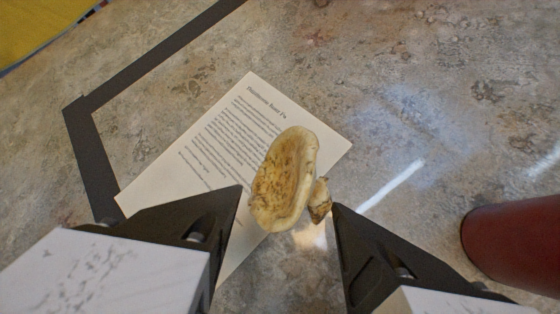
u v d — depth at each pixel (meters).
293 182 0.105
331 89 0.209
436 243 0.150
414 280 0.064
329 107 0.203
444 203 0.157
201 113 0.233
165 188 0.211
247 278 0.168
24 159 0.269
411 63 0.200
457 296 0.058
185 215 0.075
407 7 0.223
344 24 0.233
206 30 0.278
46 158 0.261
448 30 0.204
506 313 0.057
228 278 0.171
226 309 0.164
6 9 0.300
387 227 0.159
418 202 0.161
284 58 0.235
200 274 0.051
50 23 0.334
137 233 0.060
